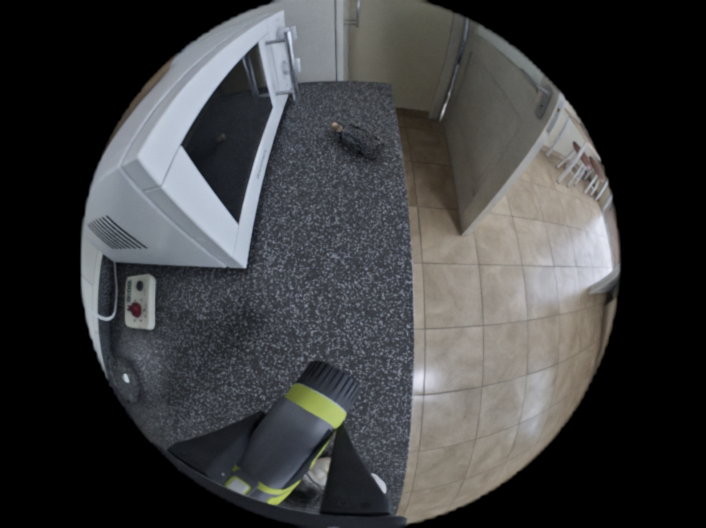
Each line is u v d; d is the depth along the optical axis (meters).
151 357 0.312
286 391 0.311
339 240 0.380
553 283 1.282
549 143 1.565
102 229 0.203
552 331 1.181
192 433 0.273
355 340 0.336
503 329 1.202
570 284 1.278
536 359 1.132
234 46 0.186
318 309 0.348
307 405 0.129
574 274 1.301
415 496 0.872
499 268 1.314
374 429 0.295
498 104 0.814
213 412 0.293
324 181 0.414
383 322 0.343
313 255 0.373
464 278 1.295
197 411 0.290
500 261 1.327
